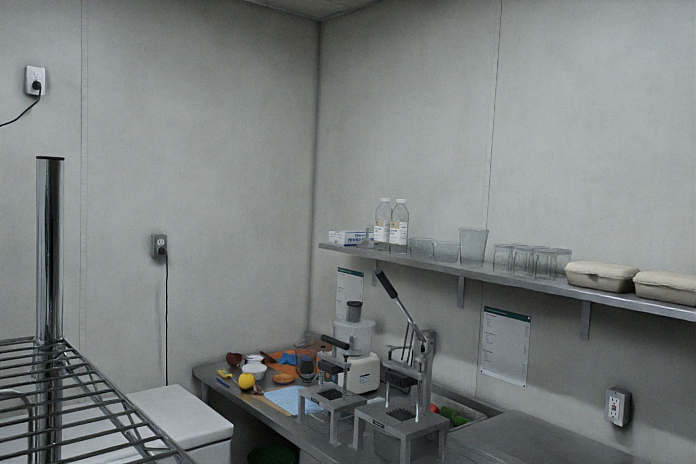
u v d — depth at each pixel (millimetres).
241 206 2930
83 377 2508
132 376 2648
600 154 1929
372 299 2841
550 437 1858
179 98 2669
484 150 2298
